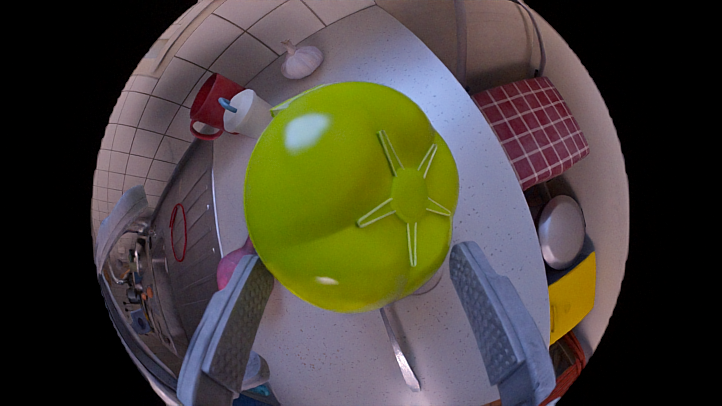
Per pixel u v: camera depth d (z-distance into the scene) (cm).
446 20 27.8
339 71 23.9
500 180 16.4
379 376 19.2
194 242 35.7
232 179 30.1
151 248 58.8
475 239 17.1
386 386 18.7
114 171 22.0
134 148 25.0
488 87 55.1
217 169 32.6
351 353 20.6
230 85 23.5
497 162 16.6
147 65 9.1
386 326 18.0
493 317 5.8
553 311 39.7
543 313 13.4
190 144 38.4
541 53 22.7
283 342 24.3
